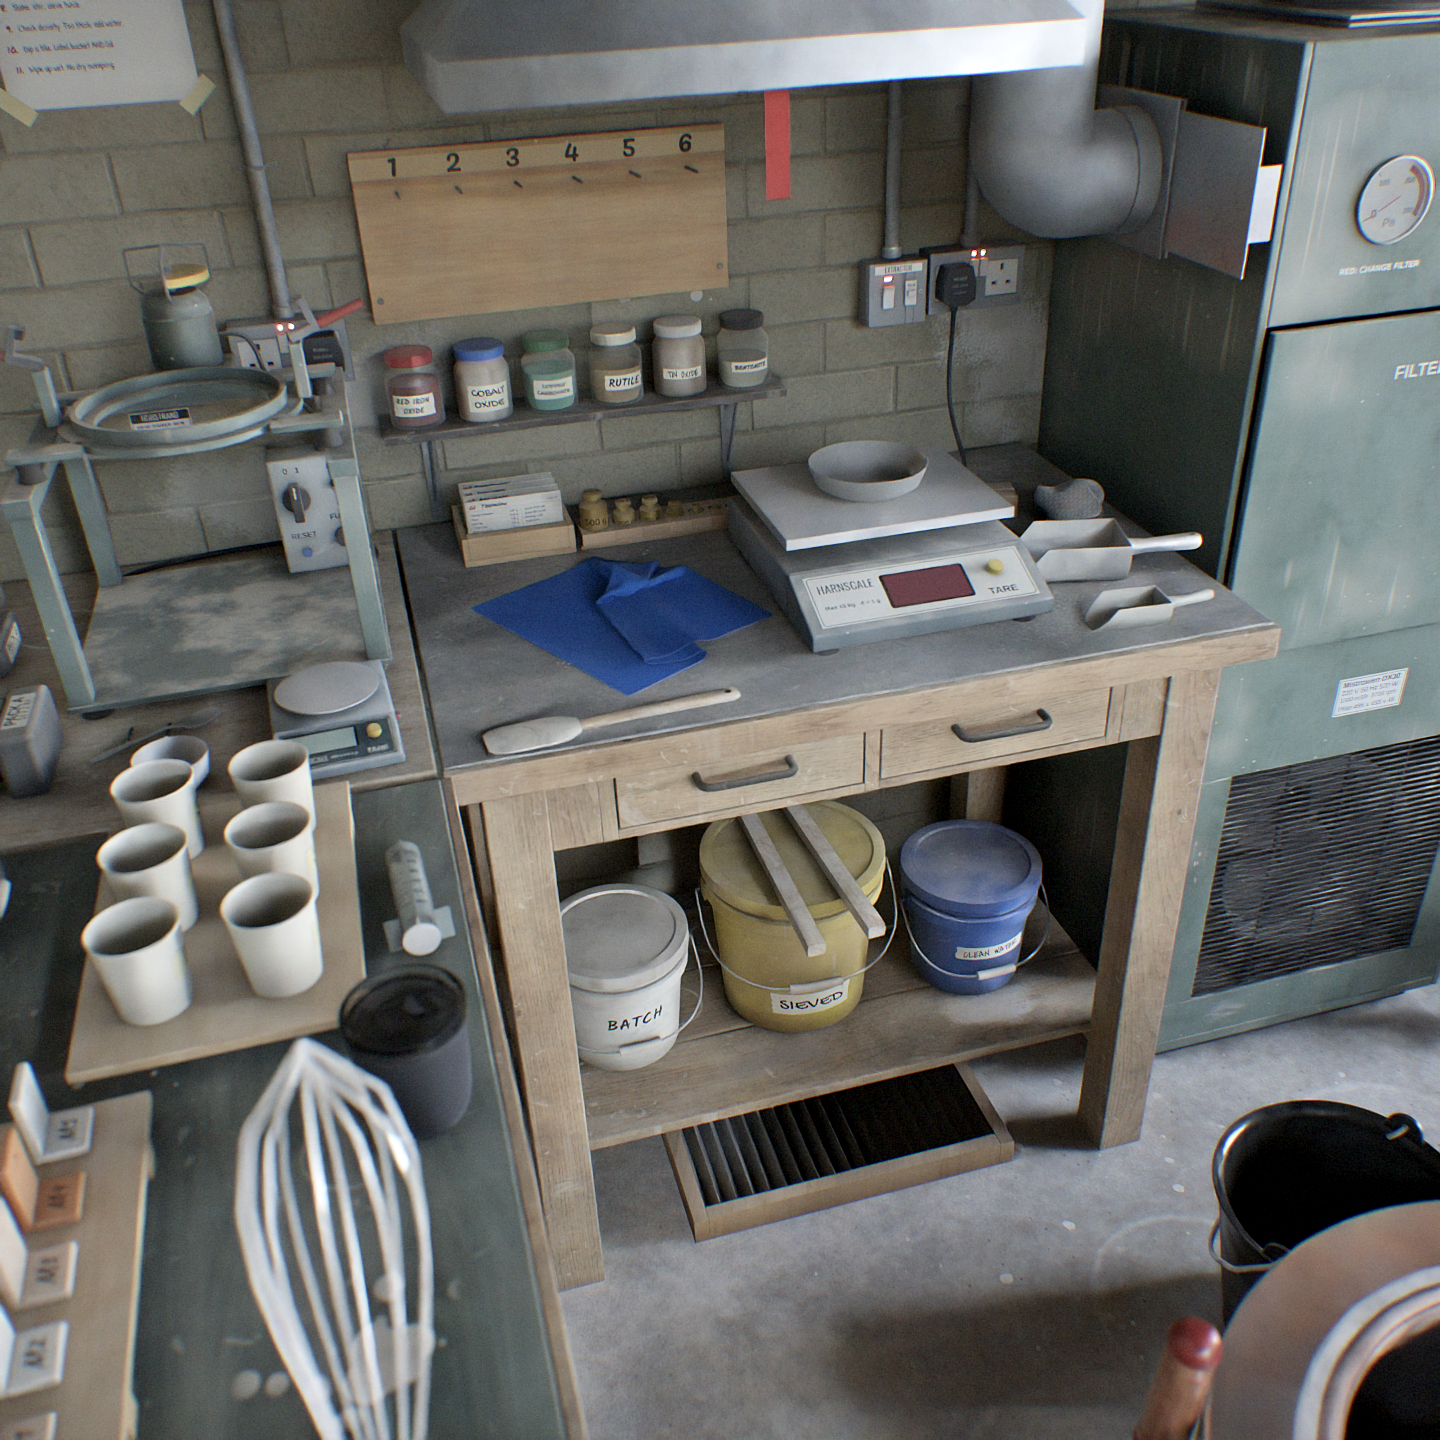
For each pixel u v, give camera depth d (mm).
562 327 1875
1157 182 1656
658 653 1589
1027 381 2107
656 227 1824
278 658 1577
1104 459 1972
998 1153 2052
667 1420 1739
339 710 1431
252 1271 534
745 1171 2029
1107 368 1922
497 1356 835
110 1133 965
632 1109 1923
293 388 1558
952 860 2061
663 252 1842
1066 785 2266
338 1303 519
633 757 1445
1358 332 1613
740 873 1949
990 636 1605
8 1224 848
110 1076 1049
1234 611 1635
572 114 1746
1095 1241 1943
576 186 1771
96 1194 919
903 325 2008
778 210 1876
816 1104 2140
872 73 1291
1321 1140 1812
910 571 1618
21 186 1622
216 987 1092
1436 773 2052
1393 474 1730
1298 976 2195
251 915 1094
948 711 1528
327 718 1433
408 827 1317
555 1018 1656
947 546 1653
